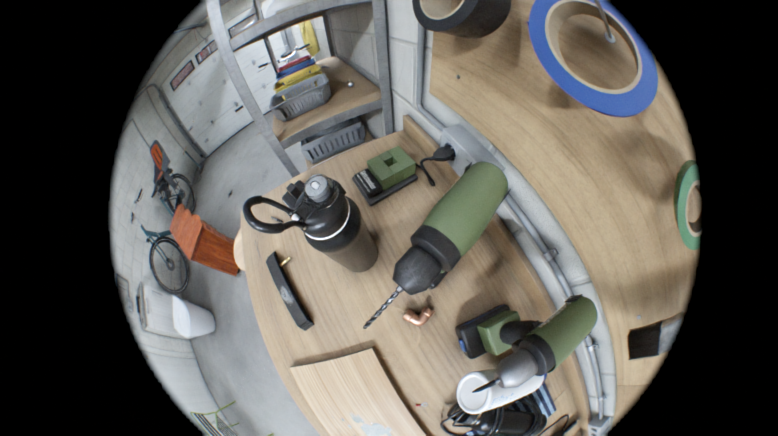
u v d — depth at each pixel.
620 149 0.081
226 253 1.047
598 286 0.147
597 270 0.148
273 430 0.494
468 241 0.176
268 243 0.423
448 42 0.204
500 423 0.163
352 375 0.277
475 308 0.355
